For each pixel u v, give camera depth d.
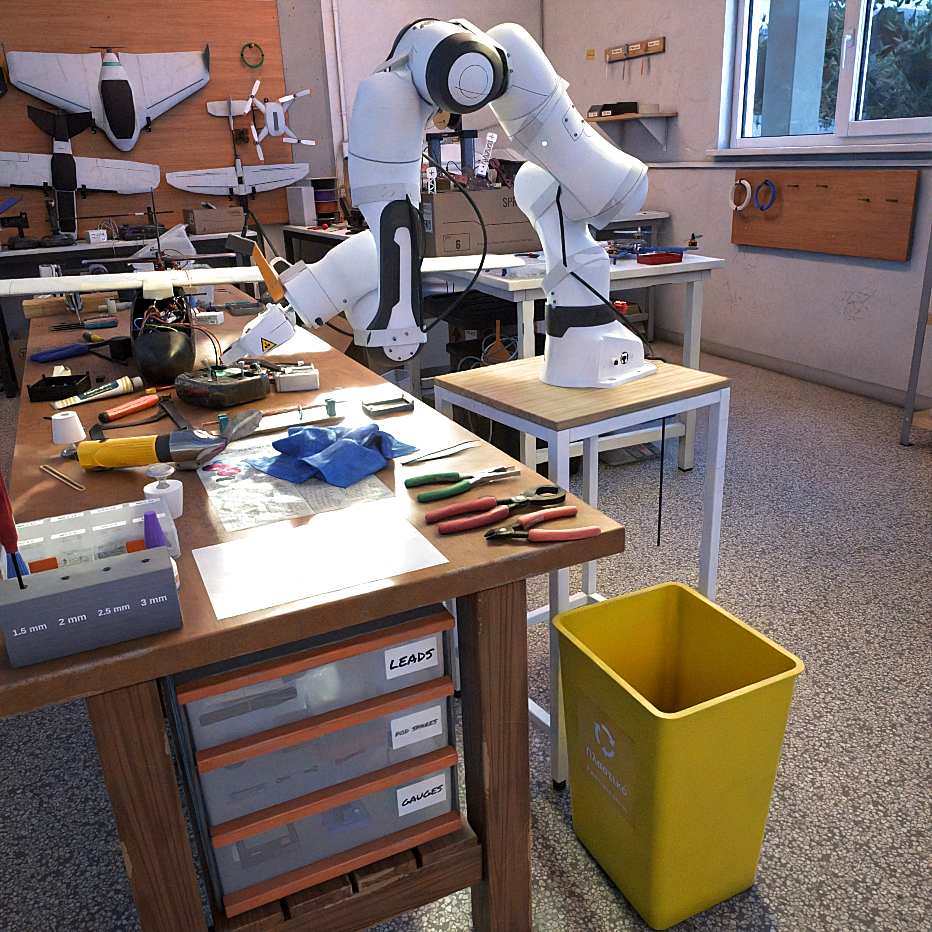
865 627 2.019
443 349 4.176
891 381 3.663
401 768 1.092
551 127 1.280
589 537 0.913
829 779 1.546
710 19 4.227
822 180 3.752
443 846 1.143
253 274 1.839
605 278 1.444
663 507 2.740
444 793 1.151
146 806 0.911
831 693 1.785
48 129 4.463
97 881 1.397
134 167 4.706
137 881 0.934
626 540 2.523
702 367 4.417
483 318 3.123
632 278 2.689
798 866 1.364
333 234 4.373
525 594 1.047
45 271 3.040
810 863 1.368
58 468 1.196
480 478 1.062
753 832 1.271
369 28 5.135
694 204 4.589
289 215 5.090
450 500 1.023
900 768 1.564
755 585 2.234
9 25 4.337
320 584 0.835
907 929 1.245
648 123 4.628
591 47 5.160
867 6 3.525
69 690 0.717
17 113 4.468
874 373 3.736
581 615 1.346
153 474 0.983
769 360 4.293
